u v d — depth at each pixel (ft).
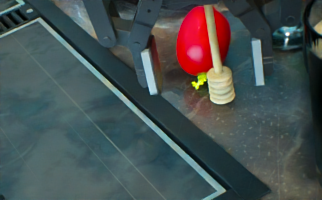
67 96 2.071
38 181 1.805
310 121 1.742
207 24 1.736
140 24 1.428
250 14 1.377
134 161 1.782
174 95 1.949
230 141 1.751
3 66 2.284
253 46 1.429
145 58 1.487
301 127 1.733
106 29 1.448
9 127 2.016
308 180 1.591
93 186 1.744
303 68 1.913
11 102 2.112
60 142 1.909
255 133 1.753
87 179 1.769
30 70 2.228
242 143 1.735
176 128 1.825
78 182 1.768
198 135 1.784
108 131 1.900
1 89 2.180
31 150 1.911
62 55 2.255
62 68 2.195
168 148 1.791
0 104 2.117
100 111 1.978
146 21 1.402
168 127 1.835
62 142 1.907
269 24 1.397
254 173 1.646
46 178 1.807
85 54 2.209
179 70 2.036
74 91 2.083
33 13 2.518
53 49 2.296
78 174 1.791
